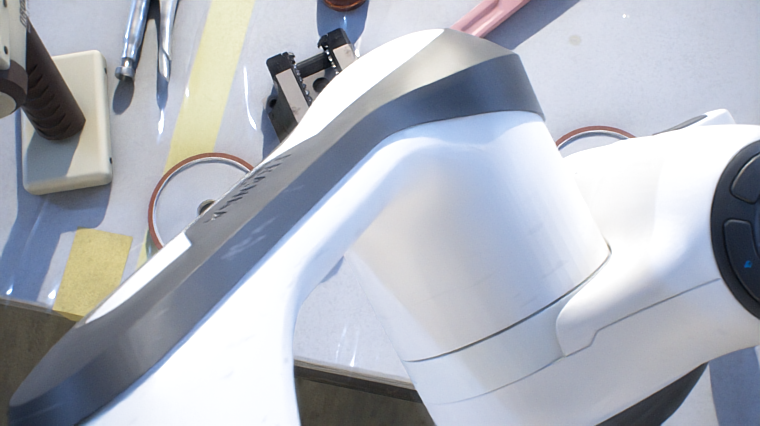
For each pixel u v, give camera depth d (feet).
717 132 1.257
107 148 2.717
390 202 1.190
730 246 1.146
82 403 0.782
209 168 2.706
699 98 2.726
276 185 0.993
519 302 1.211
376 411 4.959
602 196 1.396
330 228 1.003
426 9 2.850
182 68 2.835
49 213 2.726
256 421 0.812
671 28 2.793
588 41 2.794
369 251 1.258
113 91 2.826
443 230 1.205
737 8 2.801
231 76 2.820
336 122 1.120
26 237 2.709
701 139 1.258
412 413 4.946
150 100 2.811
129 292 0.900
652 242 1.213
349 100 1.186
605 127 2.674
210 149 2.757
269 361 0.861
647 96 2.736
